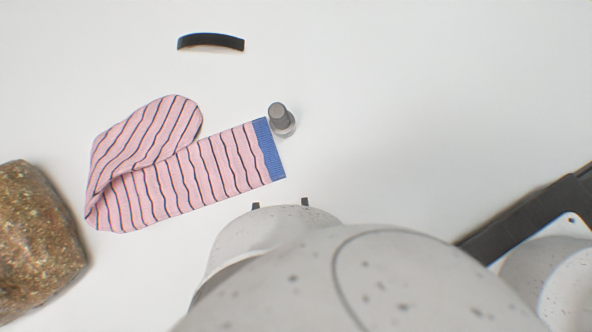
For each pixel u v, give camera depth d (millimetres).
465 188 391
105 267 414
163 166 416
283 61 430
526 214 338
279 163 405
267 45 435
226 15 446
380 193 399
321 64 426
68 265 376
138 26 454
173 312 400
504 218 340
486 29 414
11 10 474
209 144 415
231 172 408
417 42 419
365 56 422
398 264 53
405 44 420
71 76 453
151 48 448
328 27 432
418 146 402
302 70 427
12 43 467
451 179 394
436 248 62
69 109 446
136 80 444
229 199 413
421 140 403
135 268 411
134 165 398
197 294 126
